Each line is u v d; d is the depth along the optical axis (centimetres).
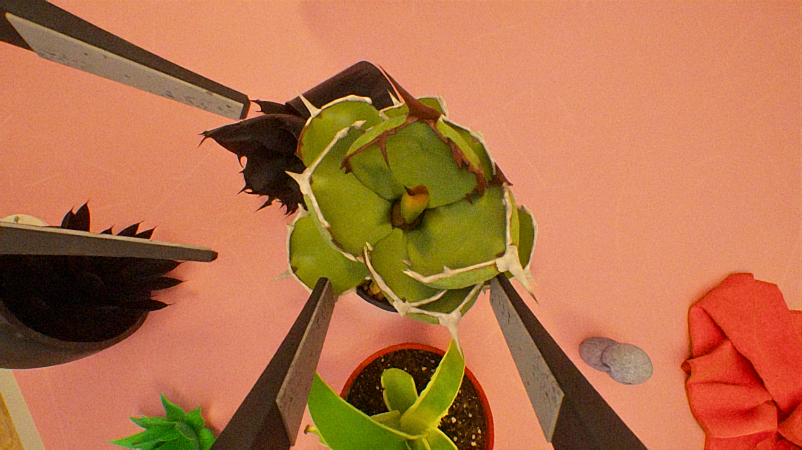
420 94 44.5
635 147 41.2
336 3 48.2
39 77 49.1
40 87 48.8
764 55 42.4
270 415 6.7
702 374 34.9
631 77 43.0
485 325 38.4
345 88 33.3
